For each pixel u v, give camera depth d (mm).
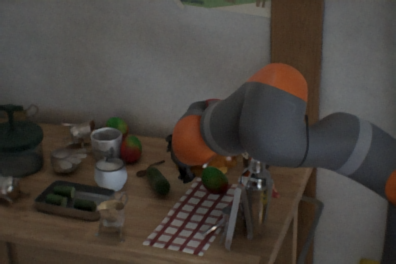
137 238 2463
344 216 2930
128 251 2414
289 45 2724
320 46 2698
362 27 2646
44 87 3060
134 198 2652
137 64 2917
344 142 2028
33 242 2498
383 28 2629
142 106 2978
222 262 2354
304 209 2949
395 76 2680
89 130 2924
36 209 2607
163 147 2934
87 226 2521
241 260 2360
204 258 2372
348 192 2889
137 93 2963
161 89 2930
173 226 2506
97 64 2961
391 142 2068
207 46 2818
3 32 3015
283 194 2654
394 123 2743
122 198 2653
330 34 2684
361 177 2077
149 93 2950
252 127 1980
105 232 2492
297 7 2666
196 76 2873
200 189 2683
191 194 2658
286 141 1981
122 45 2904
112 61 2940
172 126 2977
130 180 2747
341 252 2991
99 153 2828
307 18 2671
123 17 2861
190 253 2394
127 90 2969
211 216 2550
